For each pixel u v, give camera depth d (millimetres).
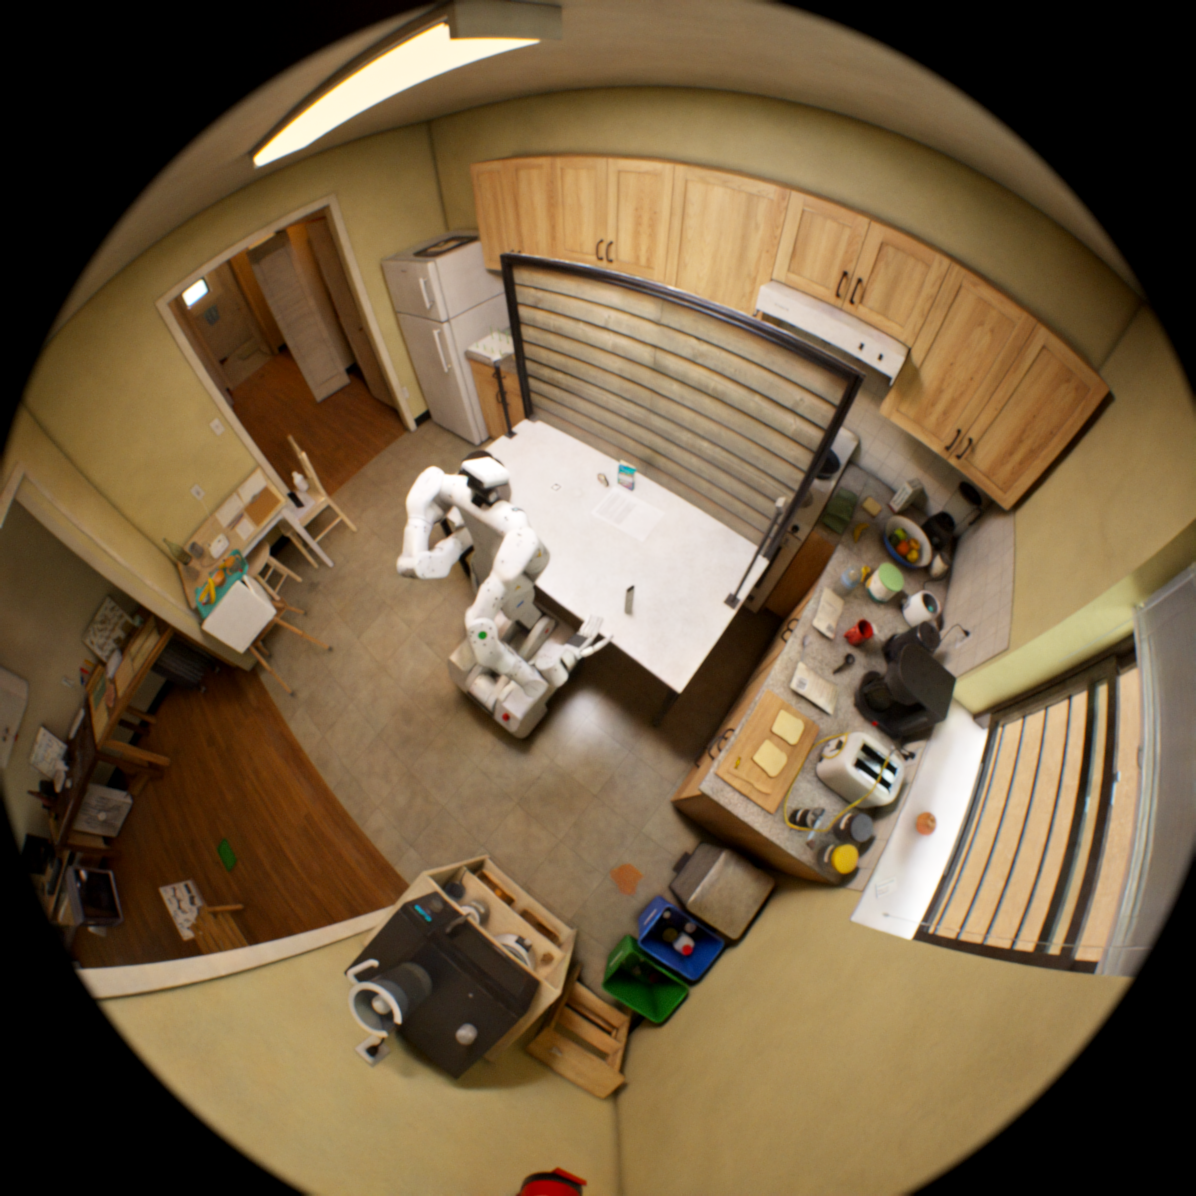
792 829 1220
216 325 4378
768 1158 386
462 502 1244
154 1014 230
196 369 1427
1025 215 482
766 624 2548
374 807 2044
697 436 1626
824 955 912
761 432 1400
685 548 1866
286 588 2655
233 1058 309
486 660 1232
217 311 4173
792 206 945
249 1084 282
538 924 1721
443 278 1920
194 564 1892
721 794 1279
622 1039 1299
